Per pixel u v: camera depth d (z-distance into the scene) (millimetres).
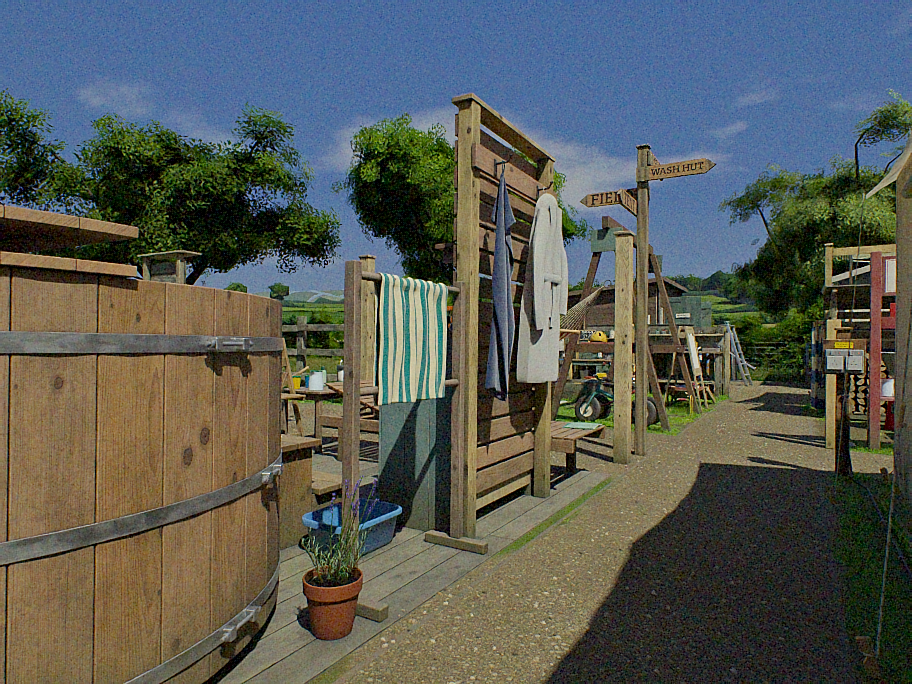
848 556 2272
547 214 2753
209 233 19688
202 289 1282
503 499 3035
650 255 7348
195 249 19856
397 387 1933
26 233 1087
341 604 1567
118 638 1114
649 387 10252
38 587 1008
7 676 976
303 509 2352
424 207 23758
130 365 1130
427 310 2105
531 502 2982
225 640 1332
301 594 1861
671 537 2474
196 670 1276
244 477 1437
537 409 3086
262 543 1550
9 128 17027
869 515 2836
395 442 2589
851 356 3588
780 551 2319
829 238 17159
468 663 1479
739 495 3191
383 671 1438
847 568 2148
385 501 2616
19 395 985
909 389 2497
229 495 1369
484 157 2390
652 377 5528
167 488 1200
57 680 1031
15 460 981
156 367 1176
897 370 2818
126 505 1125
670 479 3557
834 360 3626
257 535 1517
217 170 19307
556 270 2861
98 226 1063
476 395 2392
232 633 1348
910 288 2495
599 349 5869
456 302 2307
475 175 2368
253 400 1482
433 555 2218
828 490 3051
